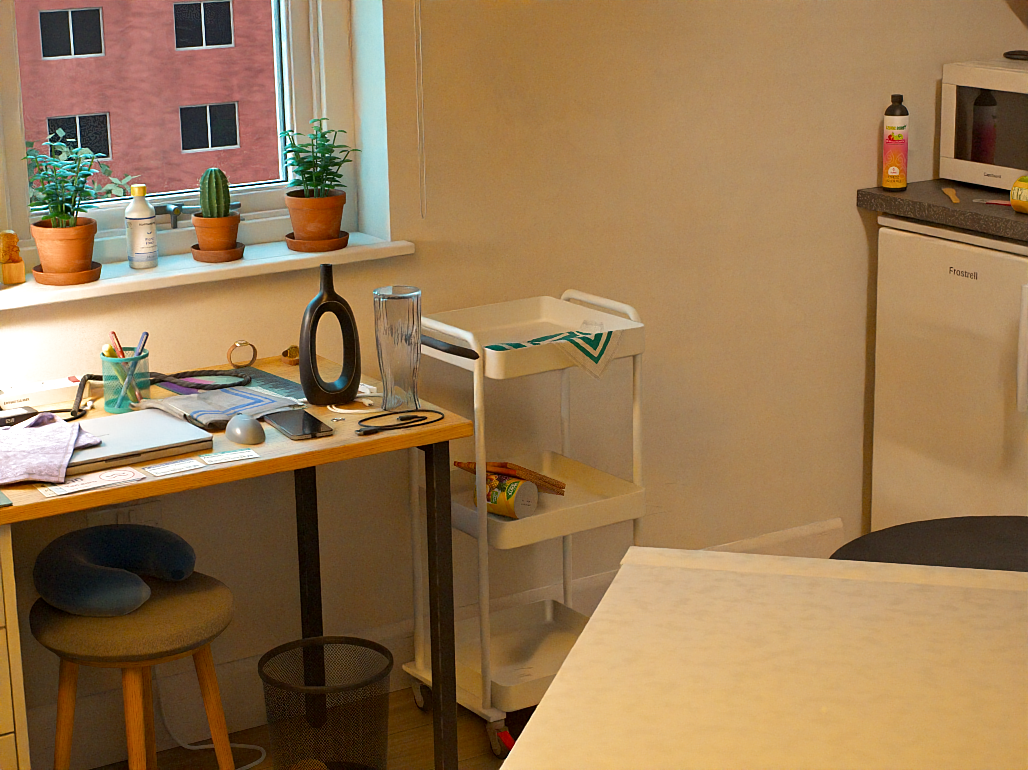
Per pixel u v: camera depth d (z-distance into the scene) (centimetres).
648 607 223.0
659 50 427.5
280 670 376.7
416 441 339.8
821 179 457.6
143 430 335.6
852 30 453.5
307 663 380.2
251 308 390.3
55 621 339.3
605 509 393.2
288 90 404.6
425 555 422.7
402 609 422.5
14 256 370.2
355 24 402.0
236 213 389.7
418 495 403.0
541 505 406.3
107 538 353.8
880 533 373.1
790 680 203.1
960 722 192.8
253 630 405.0
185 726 399.4
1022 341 419.2
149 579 355.8
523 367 375.7
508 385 424.9
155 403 346.6
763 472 466.4
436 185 406.1
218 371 376.0
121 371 354.9
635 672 205.7
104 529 355.1
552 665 411.5
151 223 379.9
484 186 411.9
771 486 468.5
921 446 458.7
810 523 477.1
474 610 430.5
